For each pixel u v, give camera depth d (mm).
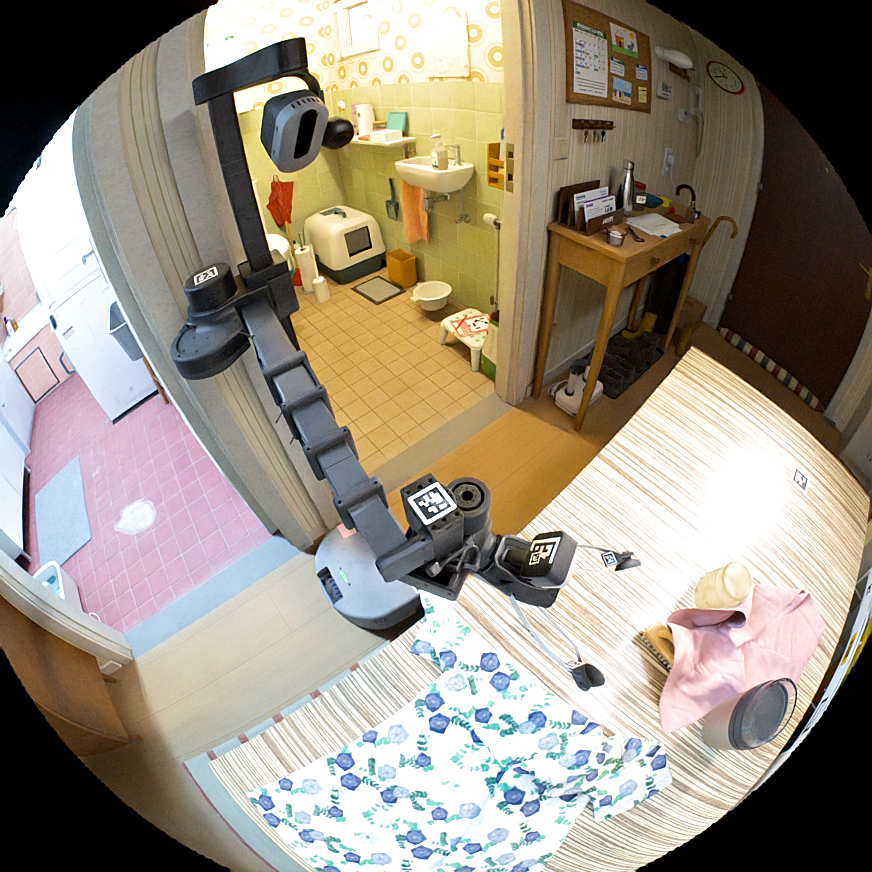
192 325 559
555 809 354
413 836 341
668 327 2046
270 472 1099
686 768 351
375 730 456
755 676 415
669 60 871
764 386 1806
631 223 1199
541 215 1148
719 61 849
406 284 2441
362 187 2425
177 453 1730
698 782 323
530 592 430
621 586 570
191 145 475
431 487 354
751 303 1825
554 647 523
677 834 244
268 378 472
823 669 357
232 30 1197
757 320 1843
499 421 1742
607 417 1723
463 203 1758
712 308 2091
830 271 1206
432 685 497
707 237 1542
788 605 478
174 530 1463
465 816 362
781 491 634
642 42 798
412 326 2206
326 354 2100
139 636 1150
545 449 1635
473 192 1730
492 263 1929
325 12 1425
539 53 712
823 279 1283
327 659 1152
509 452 1637
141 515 1509
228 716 999
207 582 1318
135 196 466
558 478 1544
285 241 2097
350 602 1124
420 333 2161
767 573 534
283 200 2303
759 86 724
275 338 520
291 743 440
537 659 514
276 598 1288
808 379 1674
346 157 2349
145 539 1433
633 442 746
